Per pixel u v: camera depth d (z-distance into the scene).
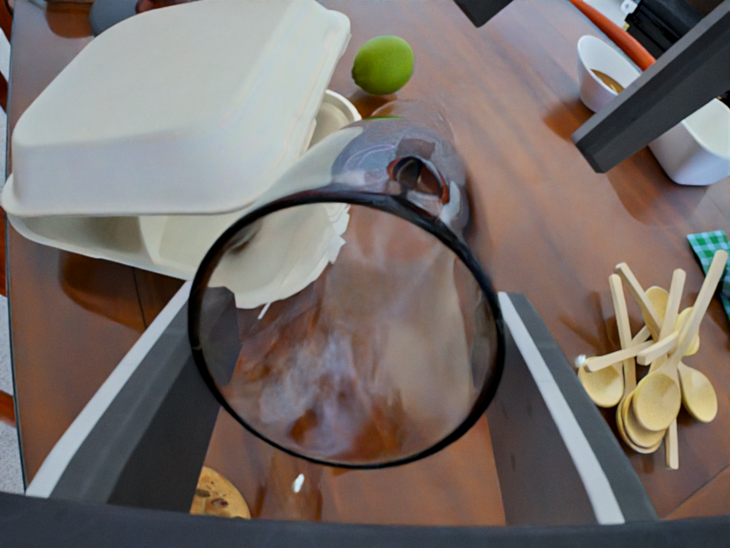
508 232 0.436
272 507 0.280
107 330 0.317
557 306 0.402
